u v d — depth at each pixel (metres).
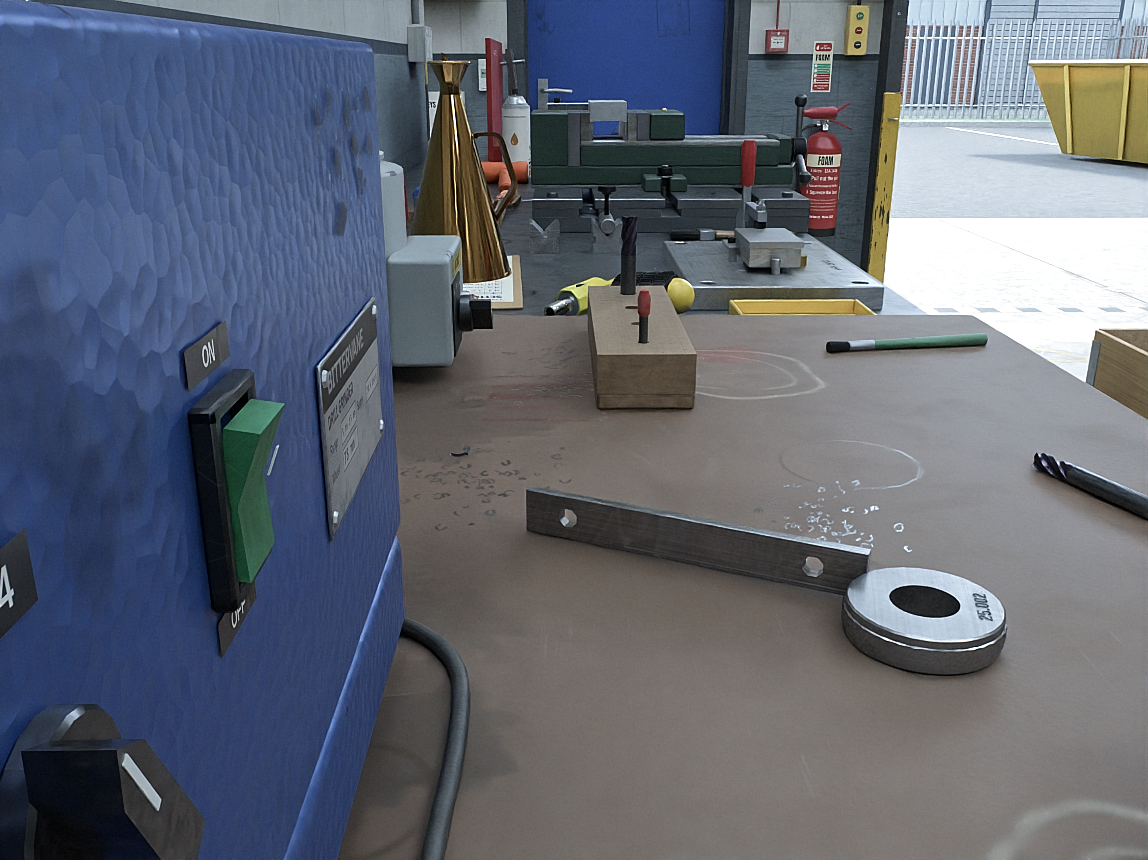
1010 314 4.939
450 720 0.329
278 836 0.200
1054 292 5.423
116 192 0.128
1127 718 0.339
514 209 1.856
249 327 0.183
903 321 0.867
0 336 0.101
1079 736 0.330
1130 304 5.151
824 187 4.355
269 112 0.196
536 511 0.466
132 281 0.133
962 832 0.288
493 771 0.313
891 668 0.367
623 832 0.288
